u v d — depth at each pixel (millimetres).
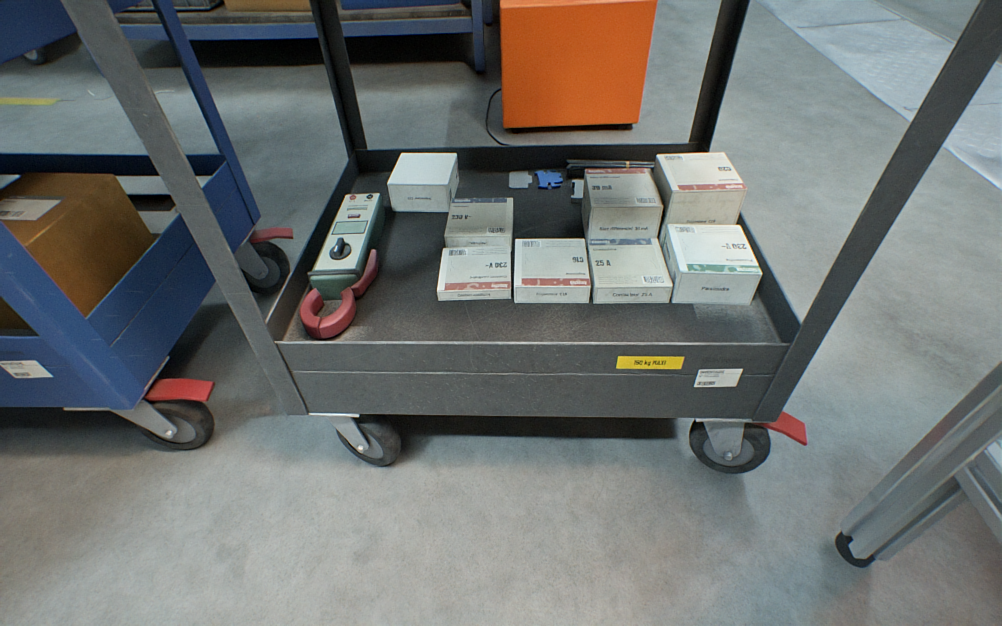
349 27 1551
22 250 447
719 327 509
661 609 520
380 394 519
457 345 464
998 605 515
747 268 507
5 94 1638
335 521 602
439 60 1738
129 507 628
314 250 606
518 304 546
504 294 549
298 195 1141
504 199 653
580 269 547
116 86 316
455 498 616
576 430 675
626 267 546
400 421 699
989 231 930
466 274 565
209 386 623
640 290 527
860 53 1570
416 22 1532
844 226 964
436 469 645
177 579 564
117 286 546
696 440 596
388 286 577
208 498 631
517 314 535
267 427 701
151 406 606
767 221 988
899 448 636
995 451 377
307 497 625
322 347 475
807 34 1723
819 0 1983
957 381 703
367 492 627
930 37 1617
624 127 1292
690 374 476
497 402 518
